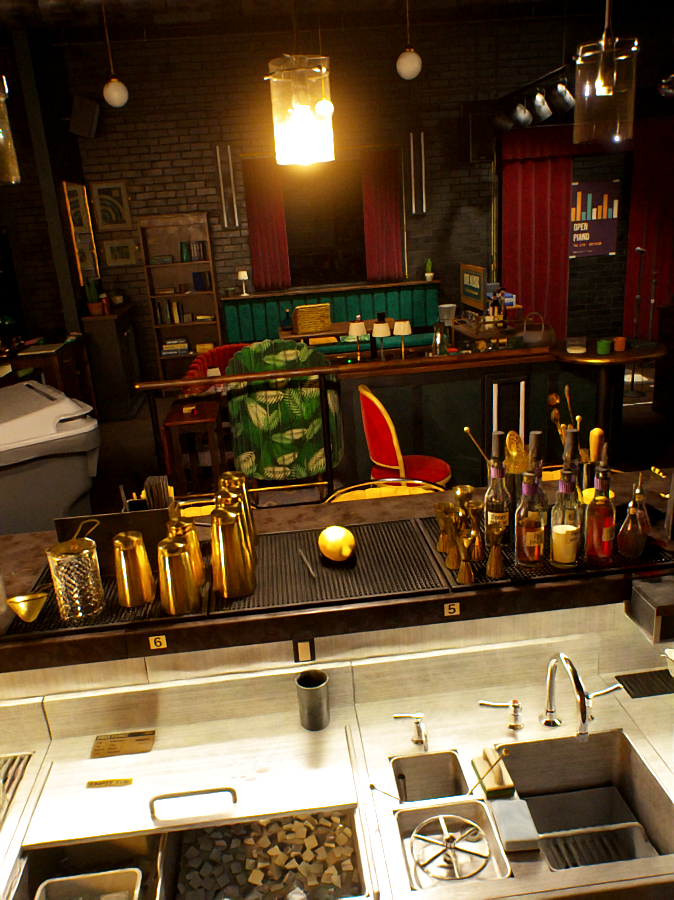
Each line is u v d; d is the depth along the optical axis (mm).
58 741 1561
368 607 1426
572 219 8284
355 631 1440
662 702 1542
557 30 7655
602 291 8585
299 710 1538
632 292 8433
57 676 1544
